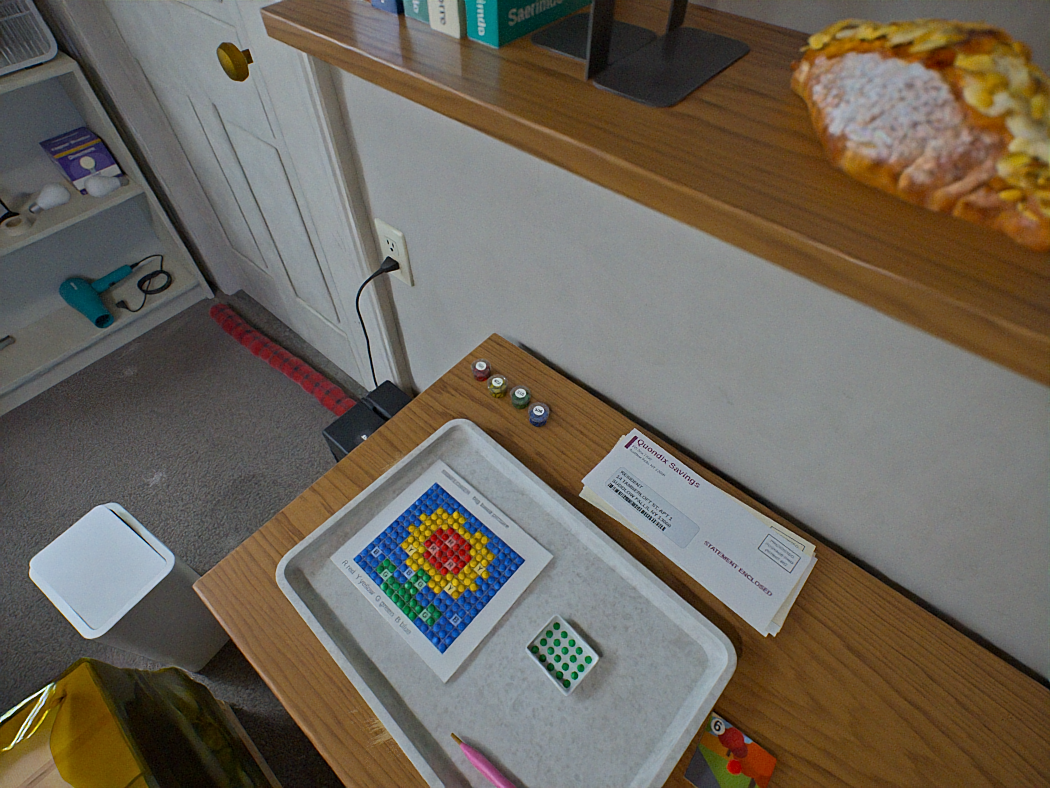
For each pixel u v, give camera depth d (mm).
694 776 486
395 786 487
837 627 566
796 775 490
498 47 348
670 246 544
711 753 496
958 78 225
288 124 884
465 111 319
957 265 219
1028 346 199
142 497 1471
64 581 972
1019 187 214
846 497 591
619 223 570
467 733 508
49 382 1693
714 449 690
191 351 1790
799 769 493
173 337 1829
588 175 287
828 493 605
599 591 586
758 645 556
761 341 540
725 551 603
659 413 721
